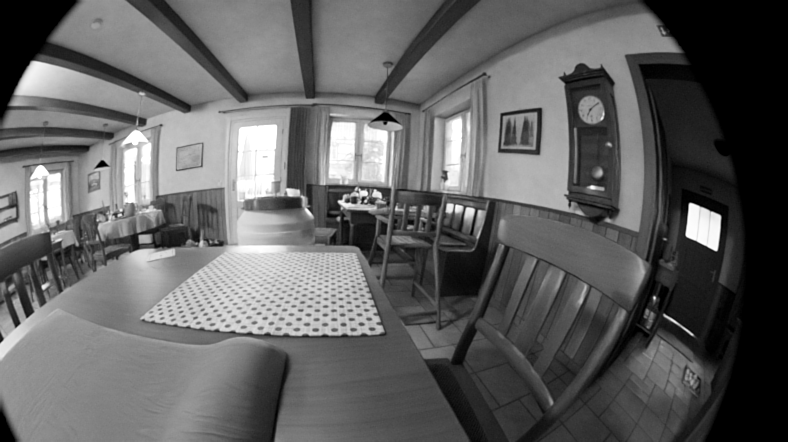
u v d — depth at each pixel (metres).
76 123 0.921
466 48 1.344
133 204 1.707
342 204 2.332
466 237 2.187
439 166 3.016
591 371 0.192
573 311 0.273
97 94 0.790
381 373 0.203
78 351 0.106
